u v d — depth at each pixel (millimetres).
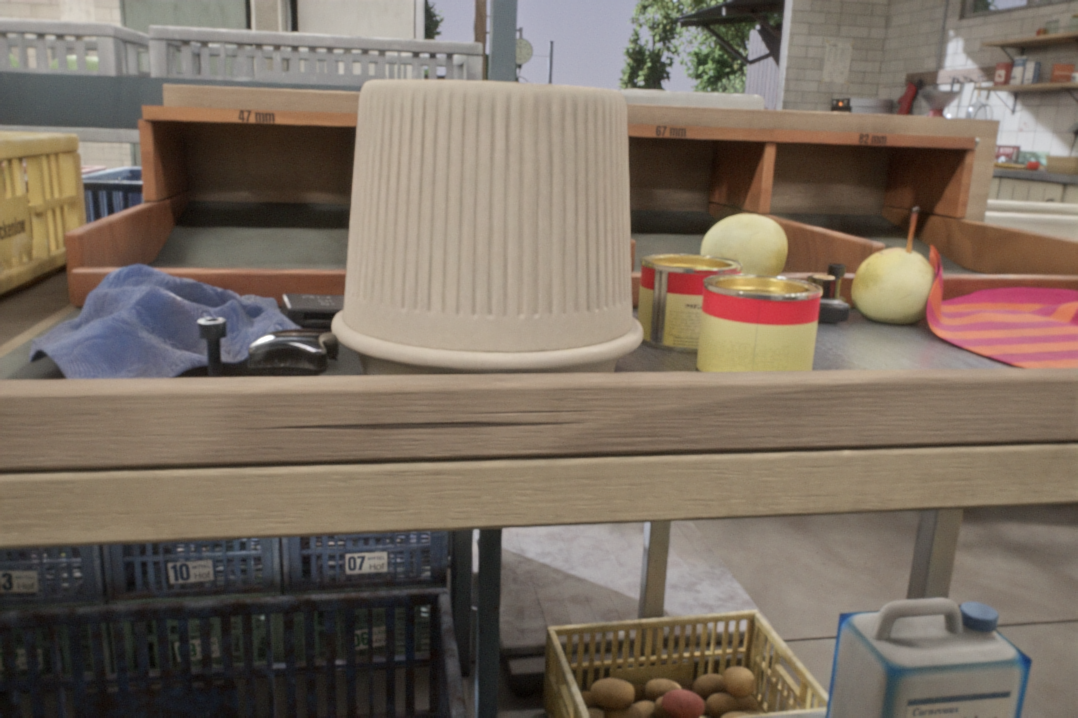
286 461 383
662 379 406
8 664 891
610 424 404
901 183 1090
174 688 929
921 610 1105
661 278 551
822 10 6840
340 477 388
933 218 1027
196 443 374
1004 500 451
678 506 420
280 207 992
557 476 406
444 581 1712
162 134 866
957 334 625
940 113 5278
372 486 392
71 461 367
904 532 2411
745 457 420
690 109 1059
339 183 1013
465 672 1712
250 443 378
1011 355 570
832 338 609
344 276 651
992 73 5730
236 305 481
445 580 1712
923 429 432
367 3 4118
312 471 386
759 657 1636
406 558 1696
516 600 1831
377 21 4145
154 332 467
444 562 1702
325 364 430
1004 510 2578
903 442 432
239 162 989
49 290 725
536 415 396
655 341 562
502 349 423
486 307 419
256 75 1107
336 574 1672
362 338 443
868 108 6732
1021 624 1979
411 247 423
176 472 376
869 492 436
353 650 952
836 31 6900
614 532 2153
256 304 502
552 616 1776
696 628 1637
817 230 823
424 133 413
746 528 2400
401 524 399
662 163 1070
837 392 419
